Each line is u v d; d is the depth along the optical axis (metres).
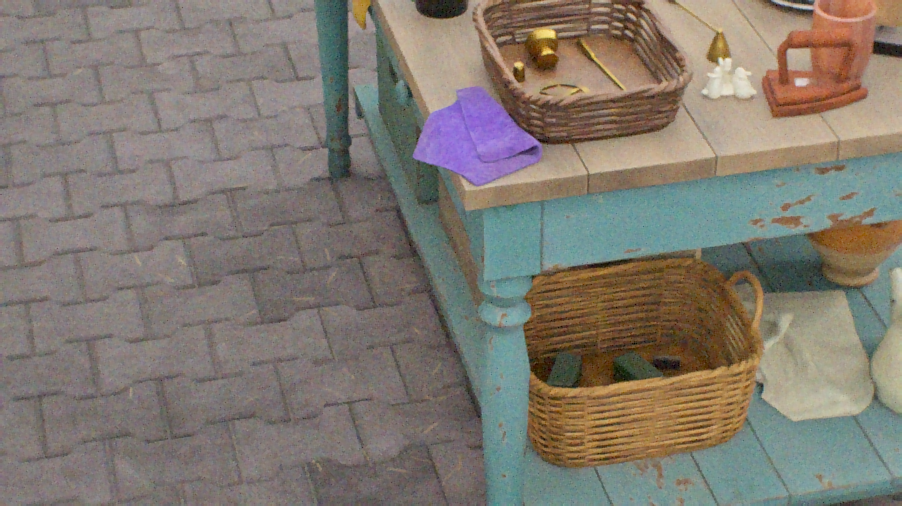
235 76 4.425
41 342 3.647
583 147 2.651
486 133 2.667
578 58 2.828
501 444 2.859
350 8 4.676
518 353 2.785
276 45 4.535
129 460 3.379
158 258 3.859
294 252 3.871
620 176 2.614
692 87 2.775
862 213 2.780
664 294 3.279
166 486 3.333
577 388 2.979
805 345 3.323
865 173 2.745
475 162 2.616
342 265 3.833
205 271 3.823
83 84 4.403
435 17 2.943
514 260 2.685
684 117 2.711
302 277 3.802
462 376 3.554
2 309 3.730
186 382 3.546
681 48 2.699
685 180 2.641
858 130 2.678
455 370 3.568
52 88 4.390
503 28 2.849
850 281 3.450
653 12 2.783
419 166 3.640
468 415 3.466
